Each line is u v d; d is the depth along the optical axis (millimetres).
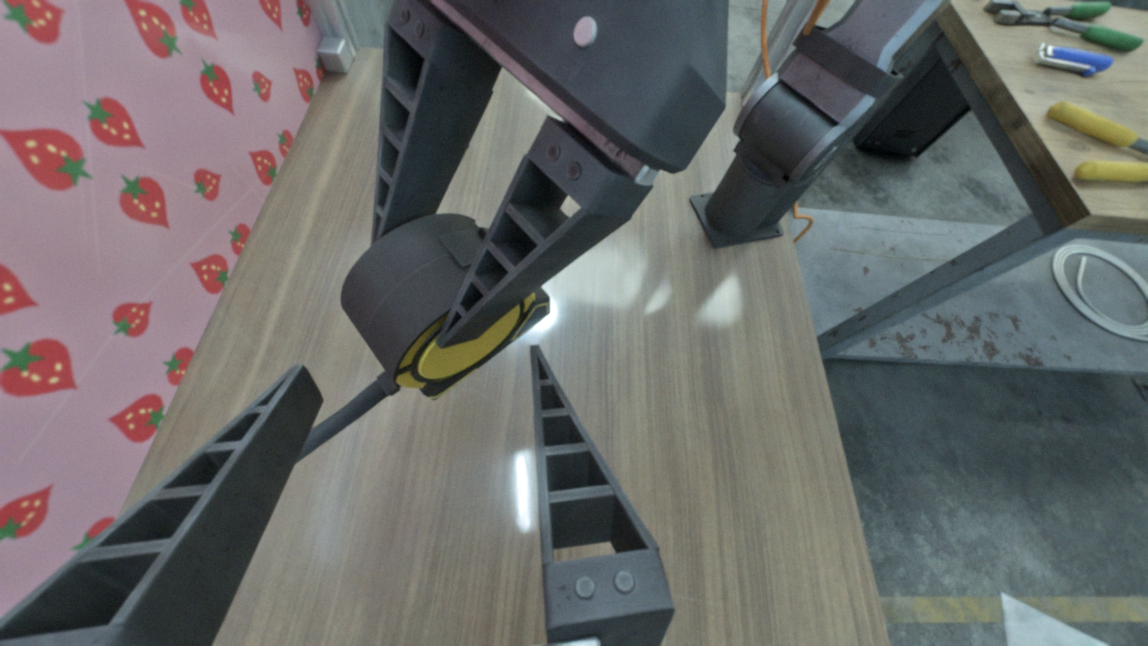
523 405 356
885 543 1156
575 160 104
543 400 143
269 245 396
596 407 362
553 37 92
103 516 282
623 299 412
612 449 348
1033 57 693
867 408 1328
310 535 299
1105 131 601
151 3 289
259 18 392
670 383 379
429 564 299
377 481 319
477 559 304
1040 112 636
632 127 88
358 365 356
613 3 83
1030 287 1306
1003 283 1301
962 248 1348
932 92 1606
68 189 248
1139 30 793
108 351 277
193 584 97
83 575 92
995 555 1174
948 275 764
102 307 272
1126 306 1315
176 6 308
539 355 152
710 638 298
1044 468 1304
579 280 416
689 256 444
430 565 299
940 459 1280
